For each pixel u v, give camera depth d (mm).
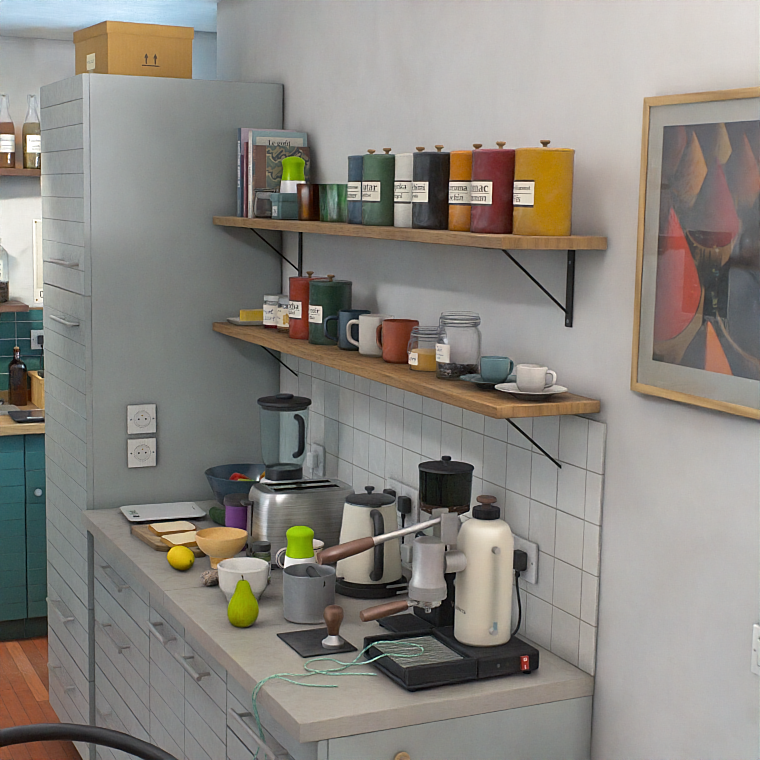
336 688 2506
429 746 2459
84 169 3737
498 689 2518
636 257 2383
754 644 2165
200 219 3897
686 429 2313
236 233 3949
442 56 3060
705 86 2230
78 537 3987
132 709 3553
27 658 5220
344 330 3257
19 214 5722
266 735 2602
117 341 3841
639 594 2457
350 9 3508
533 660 2592
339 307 3371
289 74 3917
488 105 2881
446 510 2598
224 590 3004
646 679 2448
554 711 2569
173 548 3270
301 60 3829
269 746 2589
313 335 3393
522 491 2803
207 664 2933
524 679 2573
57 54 5699
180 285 3898
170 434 3946
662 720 2410
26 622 5453
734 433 2200
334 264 3674
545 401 2515
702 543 2287
